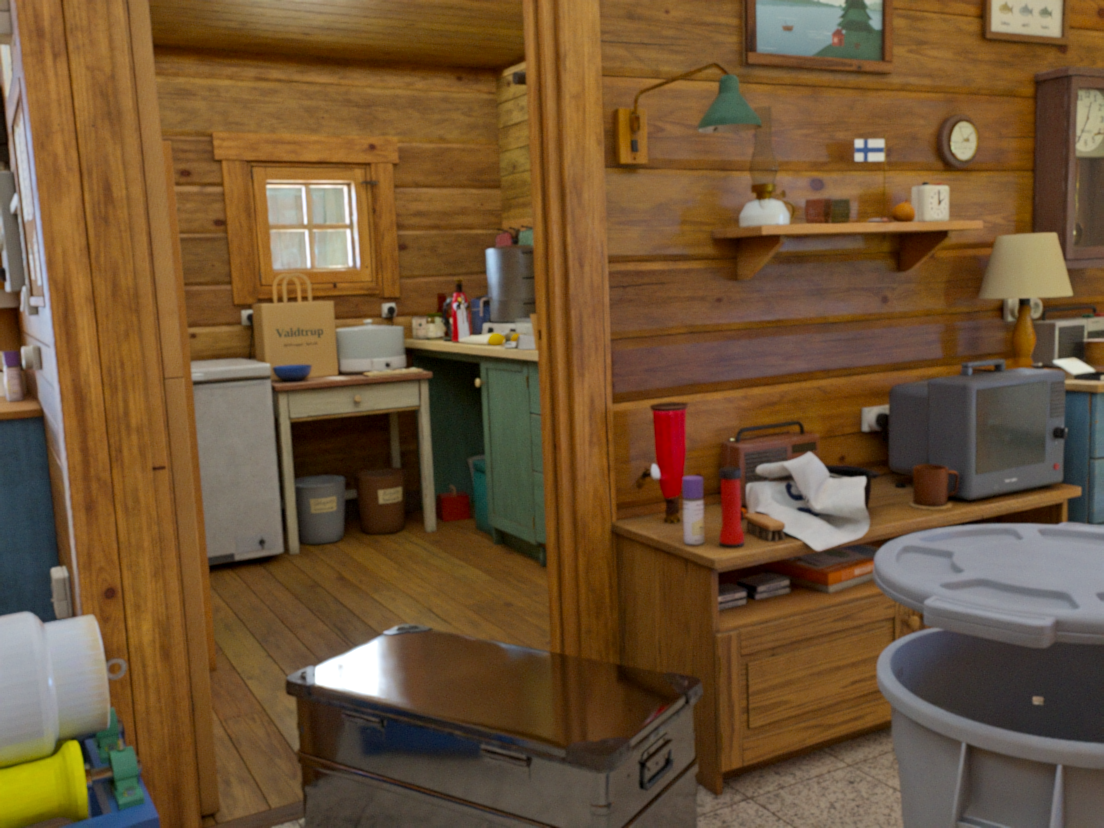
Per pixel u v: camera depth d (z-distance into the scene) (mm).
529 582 4146
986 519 3113
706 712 2407
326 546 4859
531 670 2271
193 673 2359
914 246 3028
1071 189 3227
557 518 2660
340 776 2228
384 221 5276
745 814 2323
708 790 2433
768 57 2761
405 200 5337
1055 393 2814
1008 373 2815
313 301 5164
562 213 2544
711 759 2409
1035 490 2846
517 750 1945
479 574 4288
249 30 4501
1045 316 3323
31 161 2034
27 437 3068
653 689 2140
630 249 2645
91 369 2065
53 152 1998
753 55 2737
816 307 2955
